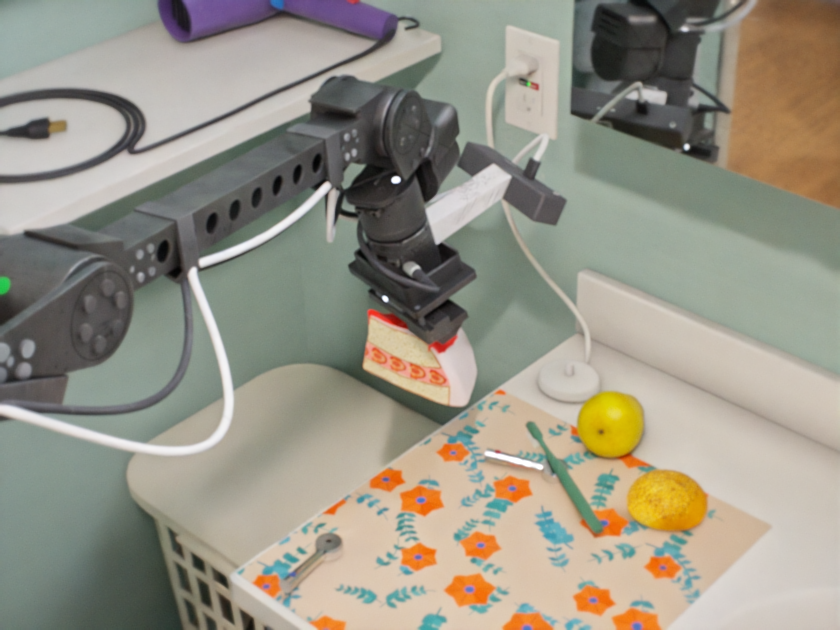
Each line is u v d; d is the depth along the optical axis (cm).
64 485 180.1
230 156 181.4
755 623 128.0
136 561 195.2
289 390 193.2
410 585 130.4
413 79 167.7
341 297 195.7
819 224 137.1
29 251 83.6
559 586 129.8
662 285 154.4
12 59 152.1
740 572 130.8
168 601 203.2
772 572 130.7
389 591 129.8
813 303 141.5
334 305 197.6
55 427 77.4
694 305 152.4
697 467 143.5
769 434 147.7
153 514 176.6
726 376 151.0
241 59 154.4
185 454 82.3
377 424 186.5
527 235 165.5
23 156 136.2
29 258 83.1
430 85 166.1
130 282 85.7
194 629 190.3
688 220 148.1
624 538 135.0
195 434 185.7
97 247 86.0
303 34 159.8
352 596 129.4
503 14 153.7
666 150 146.2
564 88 152.2
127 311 86.1
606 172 153.1
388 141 114.1
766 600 128.2
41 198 129.0
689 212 147.5
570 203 158.7
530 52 152.6
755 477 142.0
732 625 126.6
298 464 180.0
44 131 138.2
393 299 125.8
